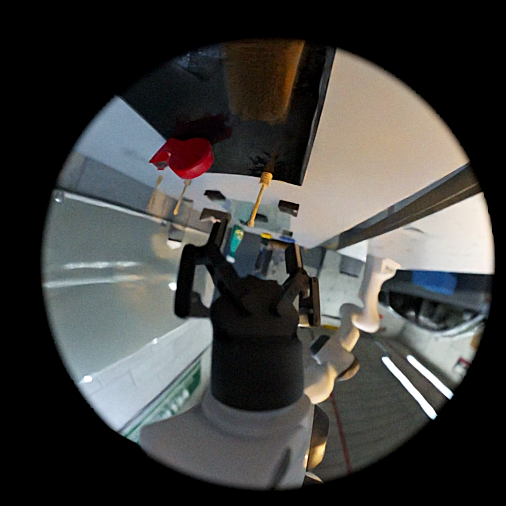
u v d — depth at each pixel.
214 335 0.080
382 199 0.155
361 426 0.851
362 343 4.542
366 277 0.564
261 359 0.063
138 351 0.399
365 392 1.791
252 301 0.094
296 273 0.144
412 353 3.199
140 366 0.389
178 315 0.071
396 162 0.077
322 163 0.145
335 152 0.115
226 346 0.069
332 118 0.069
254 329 0.093
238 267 1.169
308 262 5.659
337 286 5.416
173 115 0.074
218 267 0.097
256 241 1.141
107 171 0.148
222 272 0.096
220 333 0.080
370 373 2.513
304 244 0.916
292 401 0.053
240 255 1.165
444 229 0.100
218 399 0.052
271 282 0.122
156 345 0.543
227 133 0.121
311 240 0.708
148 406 0.326
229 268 0.100
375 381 2.114
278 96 0.054
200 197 0.436
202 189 0.352
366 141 0.077
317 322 0.121
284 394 0.054
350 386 2.106
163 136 0.110
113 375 0.197
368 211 0.213
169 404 0.563
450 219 0.073
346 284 5.349
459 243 0.082
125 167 0.179
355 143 0.087
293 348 0.073
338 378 0.310
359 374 2.544
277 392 0.053
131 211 0.302
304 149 0.130
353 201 0.207
